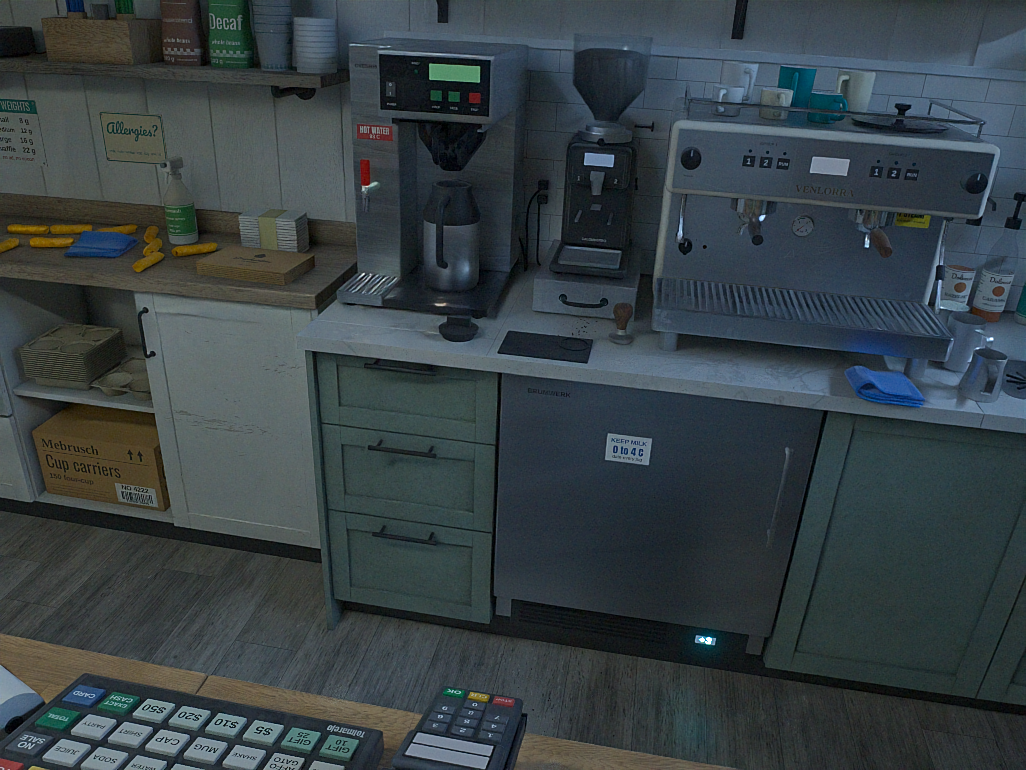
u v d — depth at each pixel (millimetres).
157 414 2309
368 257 2088
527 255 2239
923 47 1949
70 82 2381
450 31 2132
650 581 1994
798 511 1837
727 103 1621
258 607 2329
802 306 1805
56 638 2178
